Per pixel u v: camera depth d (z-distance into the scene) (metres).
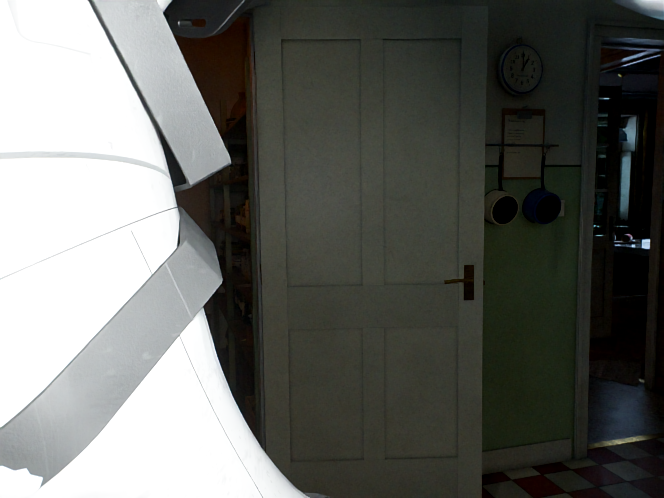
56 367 0.141
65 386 0.139
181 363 0.168
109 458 0.145
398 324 2.343
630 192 10.599
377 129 2.258
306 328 2.331
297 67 2.235
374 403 2.374
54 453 0.138
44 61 0.157
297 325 2.328
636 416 3.453
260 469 0.188
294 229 2.300
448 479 2.420
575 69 2.704
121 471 0.147
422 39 2.241
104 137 0.165
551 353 2.821
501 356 2.736
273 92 2.228
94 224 0.155
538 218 2.621
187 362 0.171
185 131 0.188
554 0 2.635
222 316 4.875
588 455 2.946
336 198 2.294
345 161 2.280
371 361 2.355
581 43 2.700
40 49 0.157
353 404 2.386
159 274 0.161
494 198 2.532
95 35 0.171
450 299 2.340
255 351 2.618
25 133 0.149
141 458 0.150
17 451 0.134
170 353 0.165
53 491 0.140
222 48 4.667
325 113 2.257
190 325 0.178
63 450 0.138
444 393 2.395
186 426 0.163
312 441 2.396
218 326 4.815
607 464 2.850
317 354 2.358
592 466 2.829
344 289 2.320
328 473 2.398
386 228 2.314
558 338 2.825
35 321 0.141
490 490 2.604
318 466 2.393
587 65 2.705
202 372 0.177
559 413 2.869
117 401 0.147
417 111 2.270
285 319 2.323
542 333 2.794
